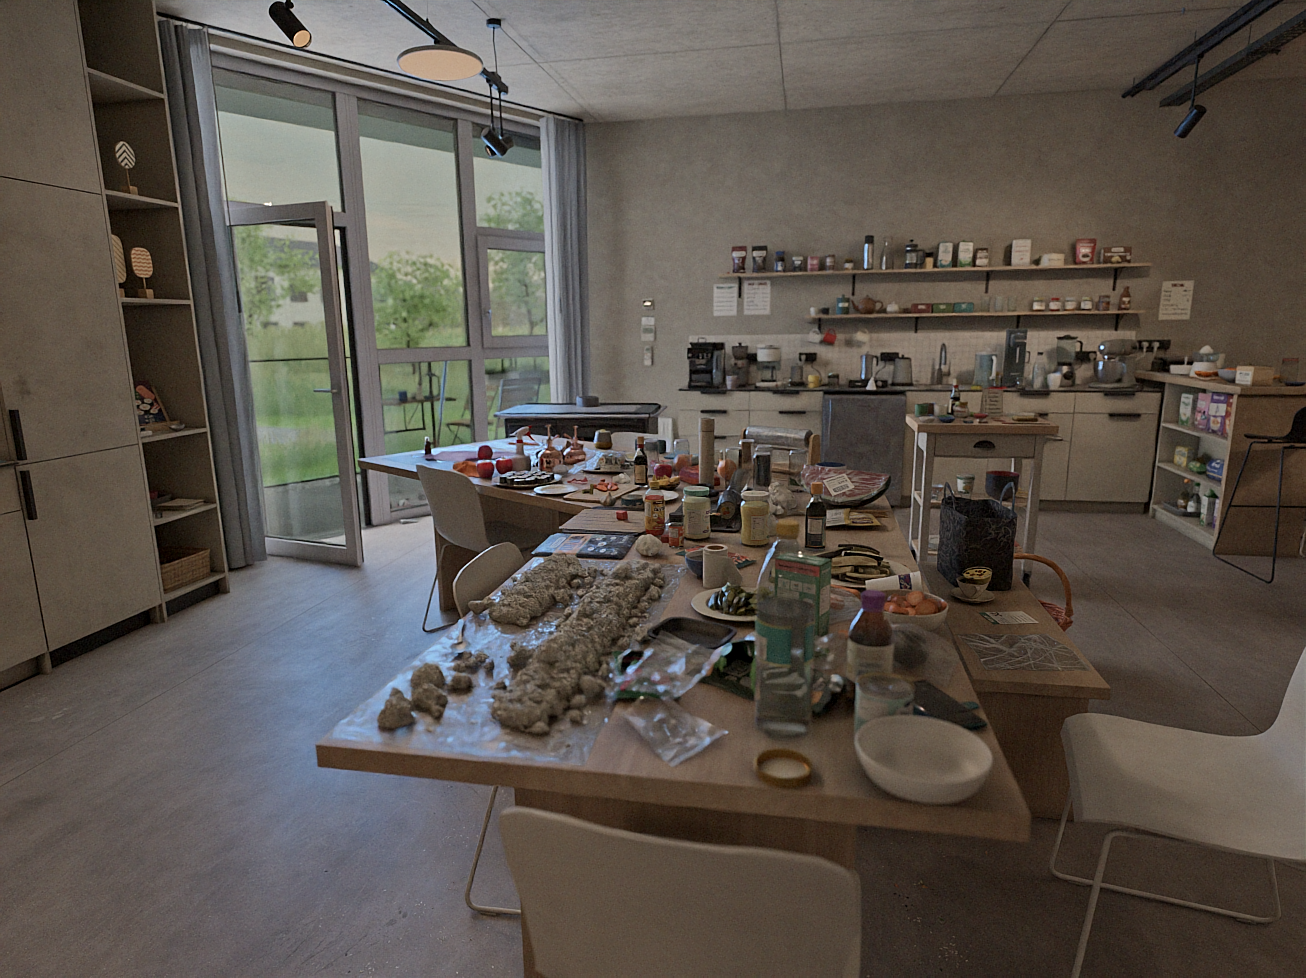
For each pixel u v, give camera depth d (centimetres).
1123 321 600.3
